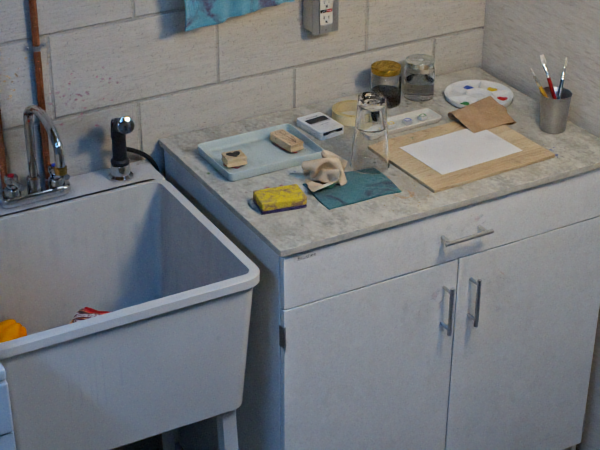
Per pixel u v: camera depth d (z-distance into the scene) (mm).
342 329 3001
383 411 3179
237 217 2987
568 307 3340
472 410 3332
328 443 3136
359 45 3429
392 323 3068
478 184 3058
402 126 3309
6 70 2992
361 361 3073
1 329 3033
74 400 2733
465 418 3332
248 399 3186
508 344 3291
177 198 3083
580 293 3340
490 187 3045
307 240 2842
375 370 3107
